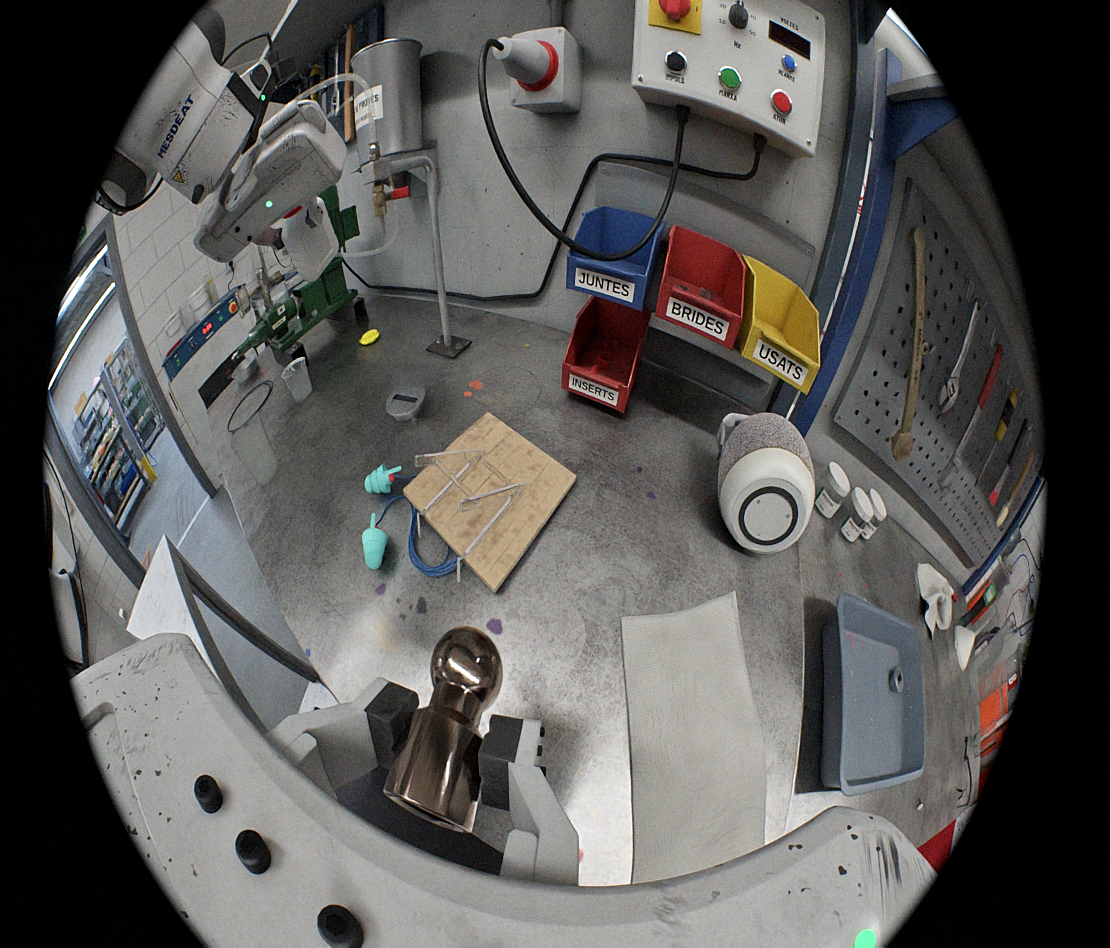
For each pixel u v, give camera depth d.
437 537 0.314
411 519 0.322
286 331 0.508
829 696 0.192
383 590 0.272
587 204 0.423
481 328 0.601
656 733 0.204
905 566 0.279
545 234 0.488
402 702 0.068
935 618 0.171
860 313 0.257
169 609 0.171
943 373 0.142
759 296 0.344
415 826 0.507
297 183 0.142
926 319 0.143
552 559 0.306
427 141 0.432
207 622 0.820
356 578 0.276
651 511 0.344
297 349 0.542
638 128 0.308
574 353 0.455
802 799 0.143
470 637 0.083
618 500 0.352
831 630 0.231
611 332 0.515
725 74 0.155
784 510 0.241
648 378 0.511
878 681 0.181
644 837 0.152
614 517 0.338
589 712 0.220
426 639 0.249
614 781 0.184
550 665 0.244
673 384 0.507
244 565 1.093
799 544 0.335
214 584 0.964
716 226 0.337
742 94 0.163
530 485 0.339
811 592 0.289
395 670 0.228
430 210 0.383
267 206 0.139
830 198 0.203
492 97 0.347
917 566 0.268
